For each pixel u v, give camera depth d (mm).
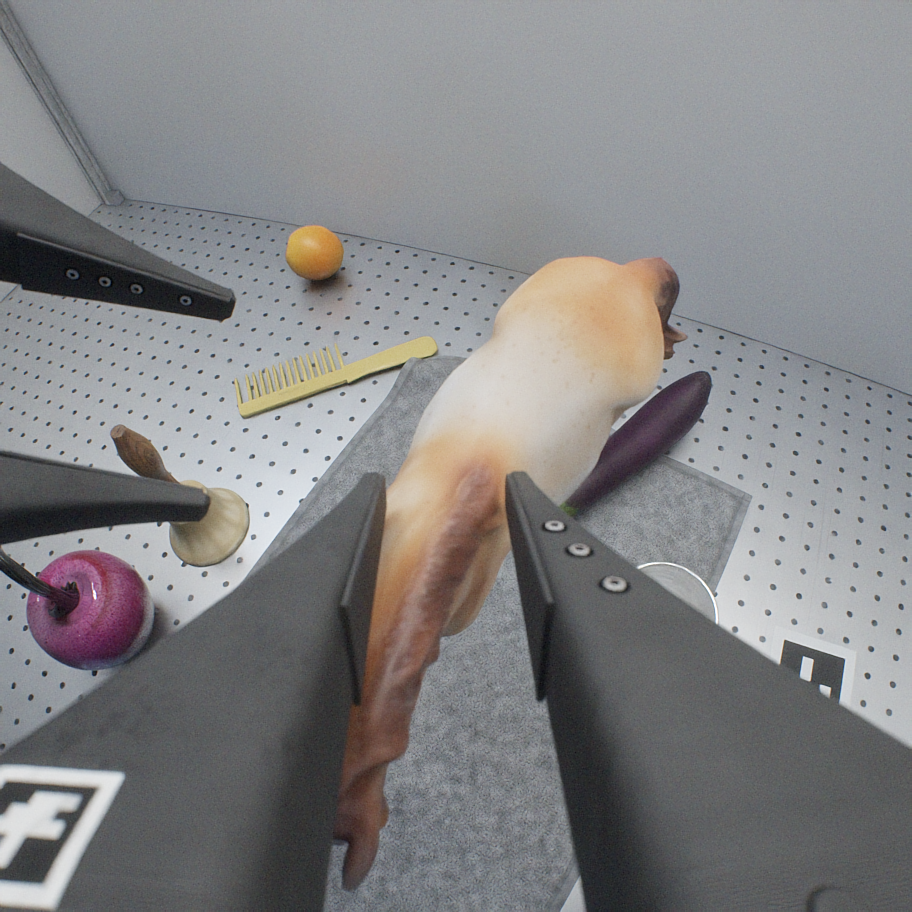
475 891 384
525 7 403
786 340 591
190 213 758
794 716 55
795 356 599
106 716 53
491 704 445
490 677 455
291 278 677
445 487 136
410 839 401
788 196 456
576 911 378
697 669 63
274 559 88
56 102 647
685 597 416
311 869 53
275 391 596
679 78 409
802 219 468
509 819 406
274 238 716
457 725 439
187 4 486
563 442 152
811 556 494
